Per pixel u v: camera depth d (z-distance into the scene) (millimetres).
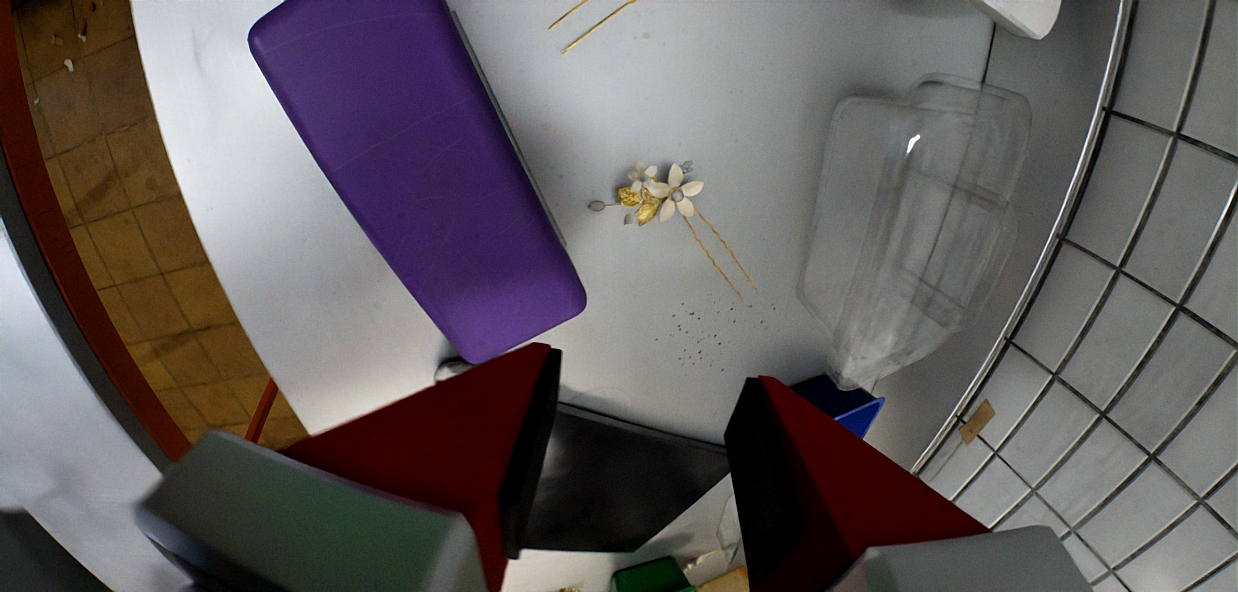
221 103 105
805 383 327
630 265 209
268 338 157
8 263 69
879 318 328
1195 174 118
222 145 113
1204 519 105
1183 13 97
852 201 241
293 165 129
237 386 969
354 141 107
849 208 244
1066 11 155
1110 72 145
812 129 203
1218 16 78
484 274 146
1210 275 117
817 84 190
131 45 468
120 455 132
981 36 208
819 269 263
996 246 250
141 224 652
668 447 291
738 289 245
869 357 358
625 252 204
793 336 291
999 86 219
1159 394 150
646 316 230
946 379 308
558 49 145
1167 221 141
